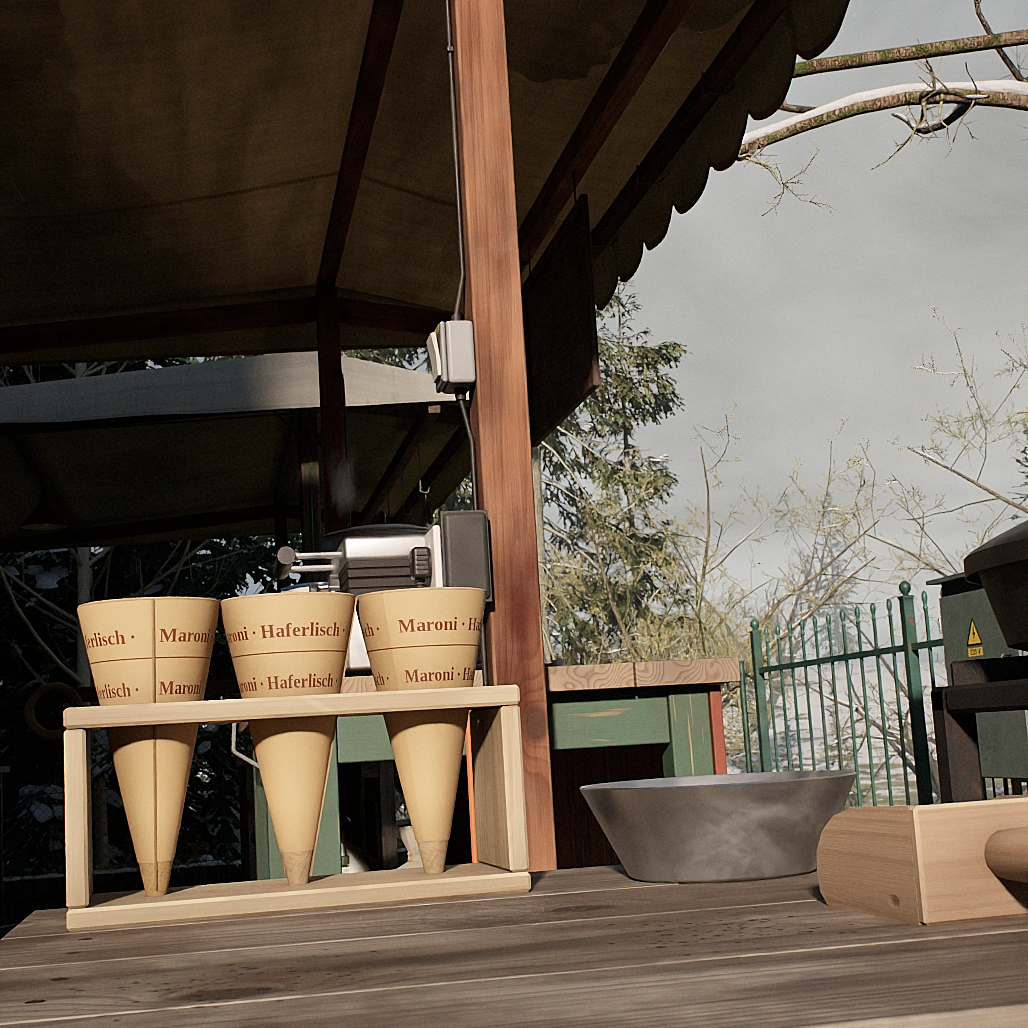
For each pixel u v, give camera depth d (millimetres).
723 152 3146
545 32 2970
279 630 915
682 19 2850
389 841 5675
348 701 906
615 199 3727
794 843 901
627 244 3863
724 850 892
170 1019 545
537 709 1864
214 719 886
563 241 3421
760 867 897
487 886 908
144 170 3524
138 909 859
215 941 765
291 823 922
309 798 925
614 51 2999
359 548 2071
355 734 1925
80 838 859
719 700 2014
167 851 906
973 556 898
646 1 2799
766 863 898
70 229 3831
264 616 915
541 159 3541
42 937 829
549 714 1977
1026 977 526
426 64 3202
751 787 879
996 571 887
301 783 922
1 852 7859
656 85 3113
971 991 506
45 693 7904
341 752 1918
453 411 5840
